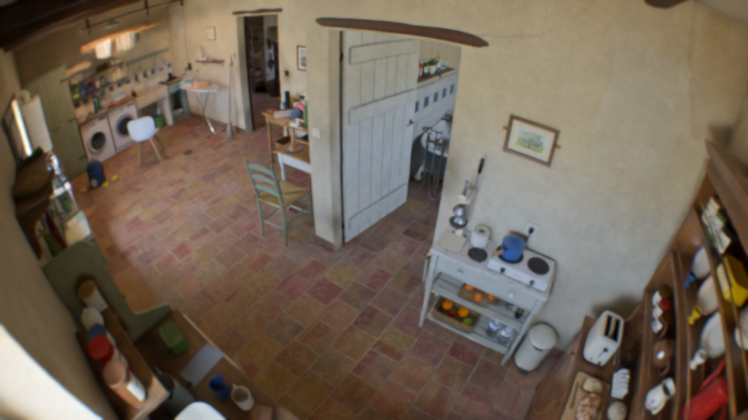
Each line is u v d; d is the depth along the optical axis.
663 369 0.991
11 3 0.685
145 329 1.473
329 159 2.801
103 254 3.077
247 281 3.015
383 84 2.891
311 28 2.244
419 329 2.700
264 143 5.274
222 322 2.622
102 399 0.674
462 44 1.751
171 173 4.515
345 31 2.299
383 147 3.293
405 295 2.989
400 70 2.980
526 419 1.879
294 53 4.083
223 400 1.263
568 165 1.739
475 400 2.172
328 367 2.387
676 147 1.271
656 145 1.349
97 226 3.454
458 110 1.981
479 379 2.315
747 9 0.518
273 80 7.601
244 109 5.265
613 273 1.834
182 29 5.214
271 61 7.328
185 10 4.903
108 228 3.444
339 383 2.284
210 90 4.922
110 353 0.737
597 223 1.776
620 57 1.269
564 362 1.777
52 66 3.505
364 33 2.444
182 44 5.428
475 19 1.628
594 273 1.924
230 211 3.840
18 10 0.737
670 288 1.286
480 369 2.386
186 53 5.360
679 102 1.156
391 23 1.909
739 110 0.906
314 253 3.366
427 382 2.310
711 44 0.879
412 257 3.373
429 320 2.775
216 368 1.391
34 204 0.826
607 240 1.777
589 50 1.357
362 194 3.354
